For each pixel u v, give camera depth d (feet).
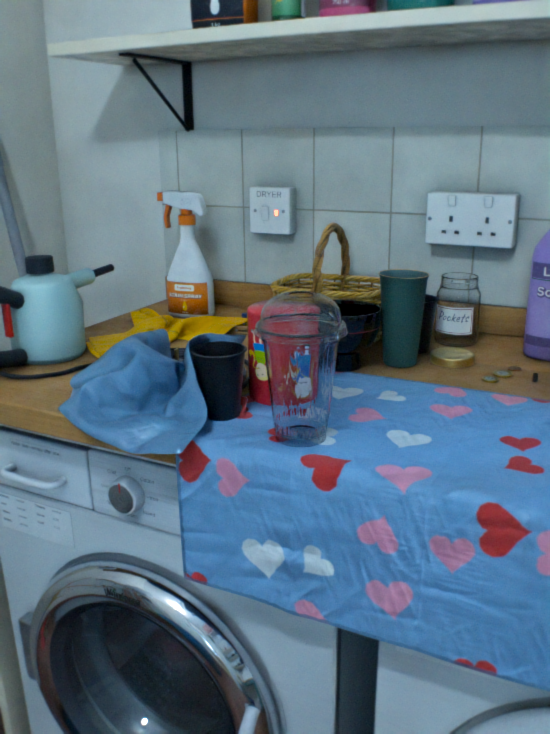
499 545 2.184
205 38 3.555
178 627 3.038
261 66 4.249
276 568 2.619
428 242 3.940
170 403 2.876
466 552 2.243
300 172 4.306
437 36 3.407
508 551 2.176
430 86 3.845
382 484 2.329
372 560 2.416
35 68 4.858
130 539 3.234
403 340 3.407
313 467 2.440
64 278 3.600
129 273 5.170
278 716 3.178
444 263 4.069
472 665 2.358
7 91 4.672
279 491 2.510
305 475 2.444
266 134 4.333
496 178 3.803
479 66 3.702
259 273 4.643
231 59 4.323
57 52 3.988
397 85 3.923
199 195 4.271
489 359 3.588
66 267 5.409
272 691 3.147
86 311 5.471
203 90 4.470
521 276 3.895
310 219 4.367
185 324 4.050
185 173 4.675
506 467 2.415
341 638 2.929
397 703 2.808
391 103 3.967
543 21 2.945
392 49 3.877
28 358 3.562
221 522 2.679
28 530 3.559
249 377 3.058
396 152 4.007
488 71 3.690
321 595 2.563
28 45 4.773
